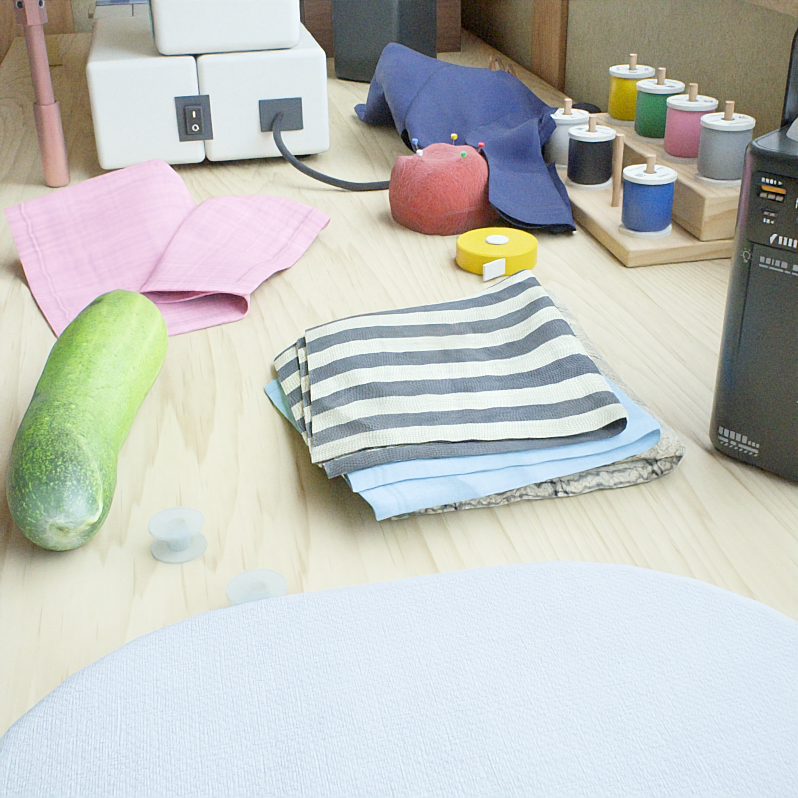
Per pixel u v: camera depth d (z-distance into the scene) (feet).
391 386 1.551
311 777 0.687
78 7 4.552
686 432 1.576
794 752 0.697
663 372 1.742
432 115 2.661
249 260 2.089
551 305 1.697
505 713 0.732
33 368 1.792
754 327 1.396
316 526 1.386
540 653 0.783
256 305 2.003
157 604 1.255
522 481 1.381
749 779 0.679
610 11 3.106
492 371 1.590
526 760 0.696
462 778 0.684
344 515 1.407
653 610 0.823
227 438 1.583
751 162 1.324
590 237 2.284
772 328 1.379
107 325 1.574
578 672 0.765
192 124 2.654
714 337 1.851
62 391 1.433
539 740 0.711
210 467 1.514
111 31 2.923
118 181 2.203
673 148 2.280
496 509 1.413
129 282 2.095
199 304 1.999
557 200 2.326
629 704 0.737
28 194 2.608
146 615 1.239
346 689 0.755
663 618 0.814
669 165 2.272
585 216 2.313
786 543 1.337
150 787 0.682
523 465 1.401
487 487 1.367
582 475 1.436
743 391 1.441
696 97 2.257
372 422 1.465
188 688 0.758
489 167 2.304
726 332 1.435
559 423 1.444
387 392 1.535
